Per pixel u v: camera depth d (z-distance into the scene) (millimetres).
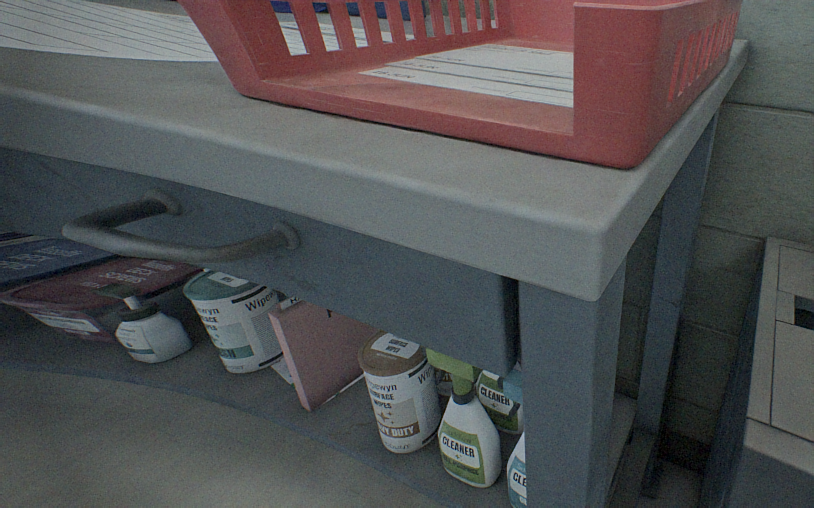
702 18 220
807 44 564
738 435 431
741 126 637
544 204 148
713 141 624
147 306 956
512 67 327
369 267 289
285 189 193
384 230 178
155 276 1046
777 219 673
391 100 244
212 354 993
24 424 1161
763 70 595
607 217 144
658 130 192
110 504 992
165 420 1111
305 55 281
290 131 205
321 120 221
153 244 289
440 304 276
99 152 228
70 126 223
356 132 207
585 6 151
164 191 342
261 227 320
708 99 309
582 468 297
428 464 775
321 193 184
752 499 399
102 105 217
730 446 489
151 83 257
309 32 281
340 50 301
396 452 791
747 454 379
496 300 253
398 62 335
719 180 683
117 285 946
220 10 222
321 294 328
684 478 972
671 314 727
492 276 246
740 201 684
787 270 605
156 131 207
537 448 309
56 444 1109
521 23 476
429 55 360
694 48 222
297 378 825
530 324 258
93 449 1085
